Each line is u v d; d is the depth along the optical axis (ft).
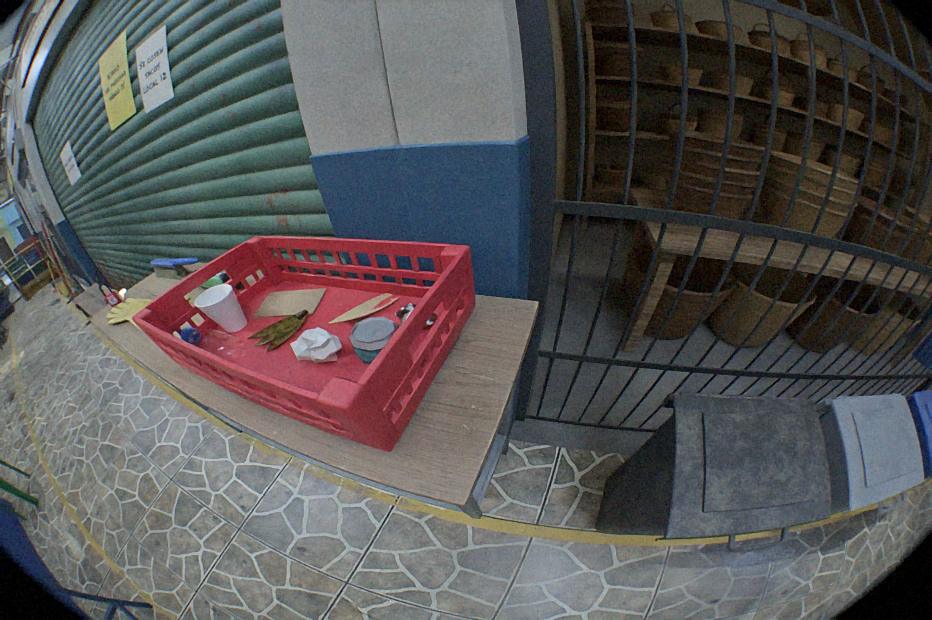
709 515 0.977
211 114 1.859
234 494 2.723
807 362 3.556
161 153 2.333
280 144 1.941
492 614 1.470
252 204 2.452
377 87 1.170
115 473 2.519
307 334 1.308
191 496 2.558
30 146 3.130
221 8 1.088
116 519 1.768
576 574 1.822
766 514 0.834
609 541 2.121
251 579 1.638
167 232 3.332
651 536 2.051
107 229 4.216
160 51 1.384
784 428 1.277
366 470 0.938
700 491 1.129
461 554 2.203
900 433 0.696
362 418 0.787
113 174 2.881
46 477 1.746
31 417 2.843
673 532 0.955
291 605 1.407
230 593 1.348
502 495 2.835
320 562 2.038
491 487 2.939
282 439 1.046
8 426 2.238
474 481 0.889
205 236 3.062
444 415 1.141
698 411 1.601
